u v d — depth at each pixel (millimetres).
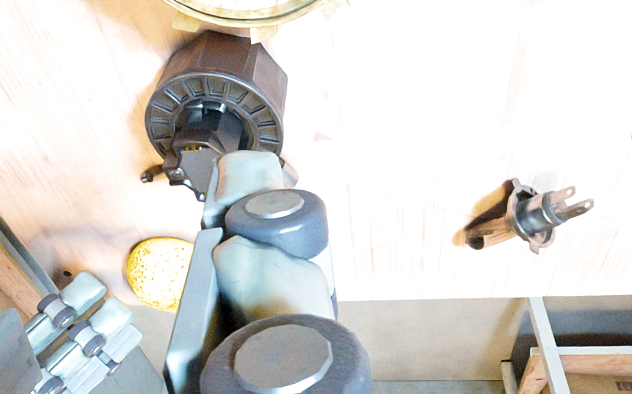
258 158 99
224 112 259
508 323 1931
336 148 336
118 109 323
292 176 339
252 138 276
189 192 371
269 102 260
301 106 314
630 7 262
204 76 250
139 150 346
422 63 290
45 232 410
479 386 2224
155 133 280
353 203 370
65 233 410
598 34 273
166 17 279
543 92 299
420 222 380
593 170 338
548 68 288
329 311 65
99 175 363
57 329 348
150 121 272
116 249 420
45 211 393
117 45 292
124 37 289
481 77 294
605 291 426
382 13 271
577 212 313
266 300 58
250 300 58
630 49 278
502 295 437
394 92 304
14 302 1819
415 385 2259
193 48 273
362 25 276
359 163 344
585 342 1995
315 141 333
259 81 265
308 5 197
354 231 391
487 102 306
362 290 442
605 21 268
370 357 2158
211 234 73
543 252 396
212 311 58
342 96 308
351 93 306
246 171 94
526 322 1921
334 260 416
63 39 291
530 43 279
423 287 435
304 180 357
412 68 293
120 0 274
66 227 404
